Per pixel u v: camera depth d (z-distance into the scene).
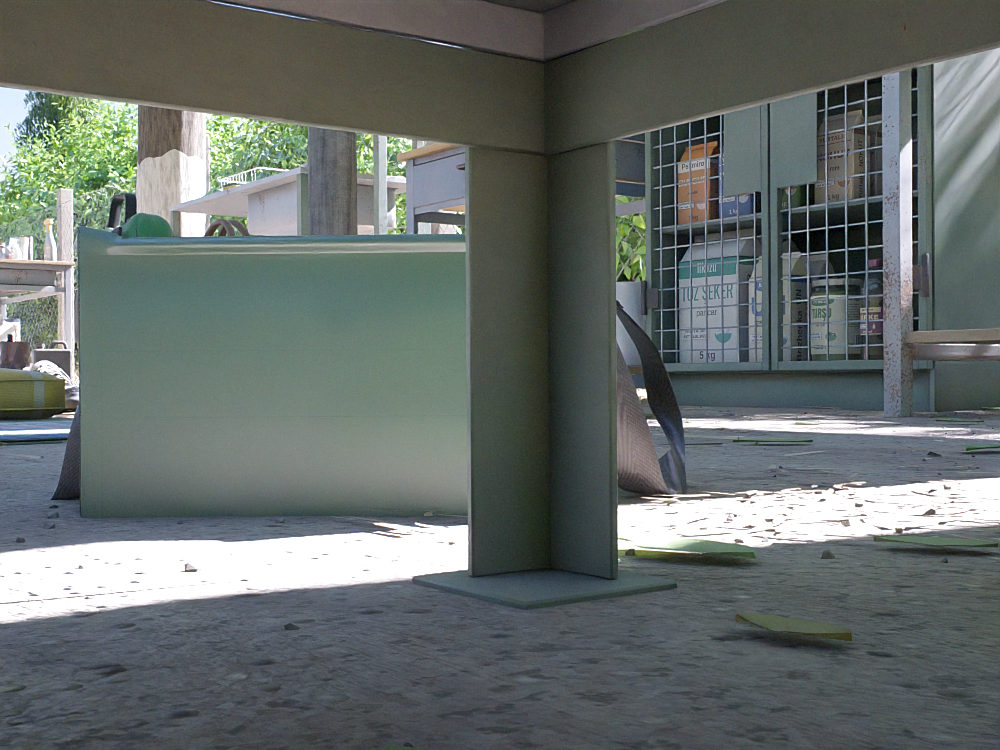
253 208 4.714
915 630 0.368
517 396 0.468
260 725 0.272
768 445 1.327
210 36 0.391
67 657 0.341
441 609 0.407
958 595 0.426
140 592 0.451
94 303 0.692
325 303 0.689
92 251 0.692
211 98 0.391
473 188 0.456
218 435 0.689
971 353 2.288
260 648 0.349
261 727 0.271
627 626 0.377
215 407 0.689
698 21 0.404
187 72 0.386
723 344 2.847
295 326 0.688
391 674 0.318
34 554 0.553
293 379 0.688
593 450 0.455
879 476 0.932
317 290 0.690
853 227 2.974
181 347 0.690
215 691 0.301
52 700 0.295
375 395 0.686
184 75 0.386
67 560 0.533
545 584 0.440
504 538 0.464
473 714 0.280
